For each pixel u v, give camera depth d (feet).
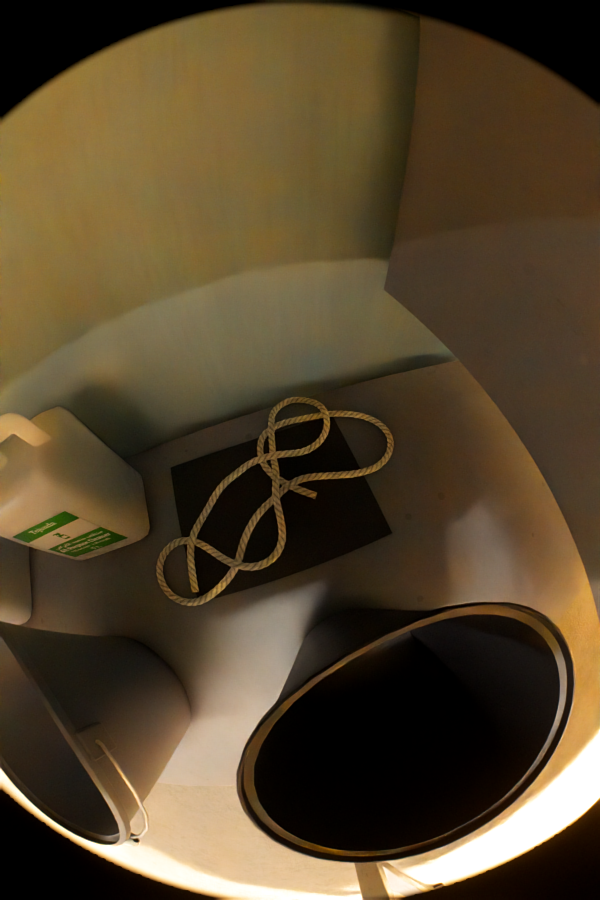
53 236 0.383
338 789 0.282
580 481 0.412
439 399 1.641
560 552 1.091
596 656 0.901
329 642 0.504
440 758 0.331
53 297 0.575
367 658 0.914
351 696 0.819
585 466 0.392
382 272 1.135
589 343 0.300
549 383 0.447
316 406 1.525
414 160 0.417
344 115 0.368
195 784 0.463
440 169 0.375
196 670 0.865
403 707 0.708
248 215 0.705
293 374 1.611
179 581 1.079
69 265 0.521
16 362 0.649
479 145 0.218
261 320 1.184
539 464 0.542
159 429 1.533
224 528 1.212
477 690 0.474
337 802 0.225
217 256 0.816
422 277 0.718
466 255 0.510
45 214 0.289
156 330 0.983
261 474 1.354
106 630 0.895
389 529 1.218
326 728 0.627
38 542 0.693
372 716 0.732
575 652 1.023
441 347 1.880
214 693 0.812
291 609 1.043
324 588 1.093
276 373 1.548
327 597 1.072
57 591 0.943
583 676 0.840
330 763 0.407
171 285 0.839
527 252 0.337
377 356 1.737
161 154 0.354
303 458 1.402
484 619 0.412
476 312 0.585
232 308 1.063
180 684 0.799
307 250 0.927
